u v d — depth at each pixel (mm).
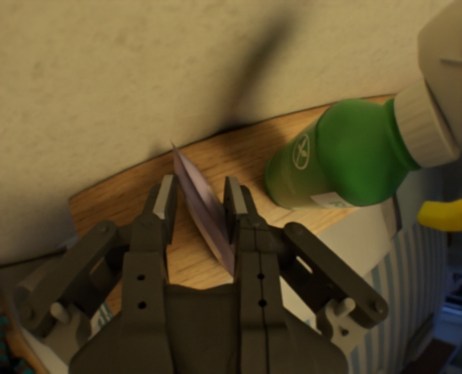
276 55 87
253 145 169
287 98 152
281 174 125
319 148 81
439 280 782
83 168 114
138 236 67
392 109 54
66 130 69
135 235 67
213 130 164
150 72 67
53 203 135
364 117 63
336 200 88
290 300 474
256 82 110
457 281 1643
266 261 60
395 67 130
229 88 107
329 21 63
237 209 90
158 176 153
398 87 205
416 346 613
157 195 98
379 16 56
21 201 91
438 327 1159
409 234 728
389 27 65
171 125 123
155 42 53
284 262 84
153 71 68
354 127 66
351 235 527
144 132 115
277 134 174
